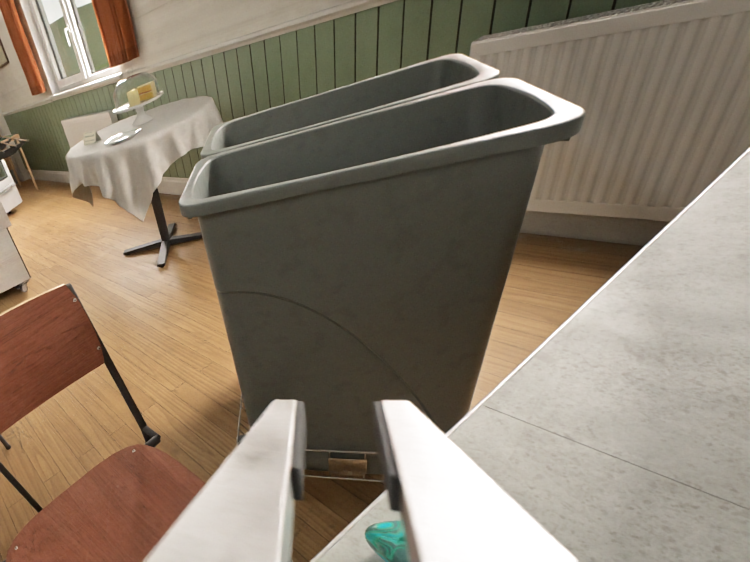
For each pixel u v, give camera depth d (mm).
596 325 426
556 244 1557
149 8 2695
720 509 287
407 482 84
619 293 446
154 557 81
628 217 1355
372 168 588
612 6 1225
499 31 1442
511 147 525
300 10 1945
